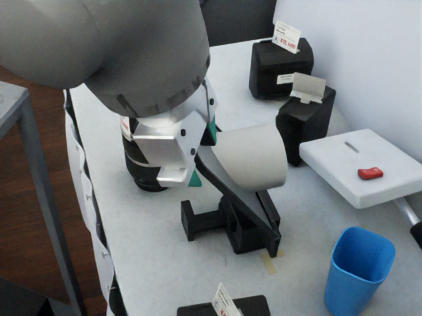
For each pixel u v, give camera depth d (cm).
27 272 189.2
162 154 46.3
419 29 66.6
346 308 60.3
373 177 62.9
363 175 62.6
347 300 59.1
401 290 65.5
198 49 40.1
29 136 105.0
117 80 38.2
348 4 80.8
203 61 41.3
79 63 32.1
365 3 76.7
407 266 68.0
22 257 193.5
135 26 33.8
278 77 86.1
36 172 112.5
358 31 79.6
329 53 88.4
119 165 78.8
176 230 71.2
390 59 73.5
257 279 66.4
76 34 30.6
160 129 45.0
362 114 82.3
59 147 232.8
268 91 87.5
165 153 46.0
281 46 84.5
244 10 103.5
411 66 69.5
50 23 29.6
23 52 31.4
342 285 57.6
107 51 33.8
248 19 105.2
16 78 265.2
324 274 67.1
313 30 92.0
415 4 66.4
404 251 69.7
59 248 131.1
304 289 65.6
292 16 98.1
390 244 58.3
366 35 77.9
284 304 64.1
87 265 192.6
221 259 68.3
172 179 47.5
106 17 31.7
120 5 31.8
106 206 73.5
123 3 31.9
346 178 63.6
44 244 198.0
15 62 32.7
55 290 184.8
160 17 34.8
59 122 243.7
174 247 69.3
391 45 72.8
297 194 76.1
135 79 38.2
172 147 45.0
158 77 38.6
